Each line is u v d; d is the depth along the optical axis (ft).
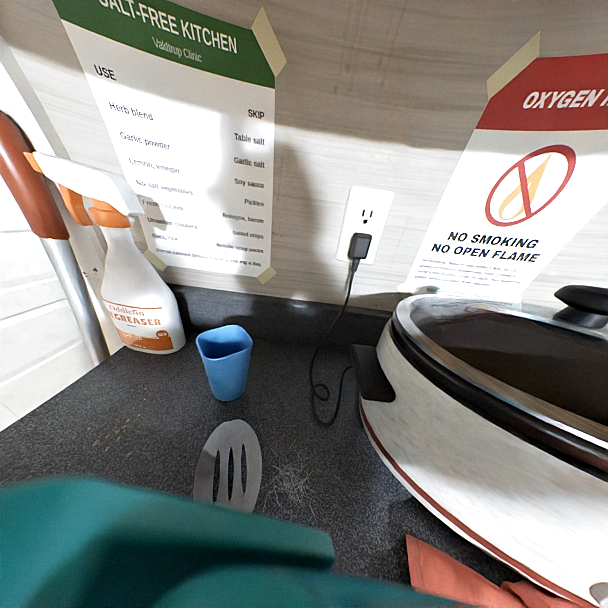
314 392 1.024
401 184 0.958
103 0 0.756
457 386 0.504
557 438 0.420
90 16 0.772
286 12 0.738
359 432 0.907
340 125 0.859
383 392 0.648
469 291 1.229
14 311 3.222
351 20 0.742
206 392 0.983
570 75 0.812
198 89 0.824
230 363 0.802
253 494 0.657
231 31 0.757
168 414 0.873
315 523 0.645
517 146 0.893
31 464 0.716
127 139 0.909
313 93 0.817
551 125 0.868
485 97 0.826
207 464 0.705
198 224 1.069
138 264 0.942
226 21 0.751
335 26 0.747
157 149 0.919
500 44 0.772
